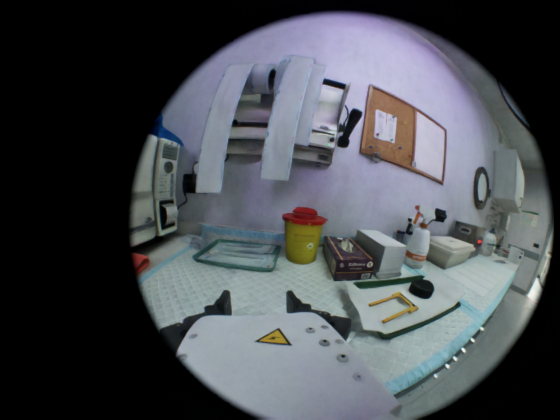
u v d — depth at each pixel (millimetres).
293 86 237
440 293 323
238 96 226
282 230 532
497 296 273
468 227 669
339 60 398
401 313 245
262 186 472
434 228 777
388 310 267
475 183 827
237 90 217
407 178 637
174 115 241
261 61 308
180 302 136
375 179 591
